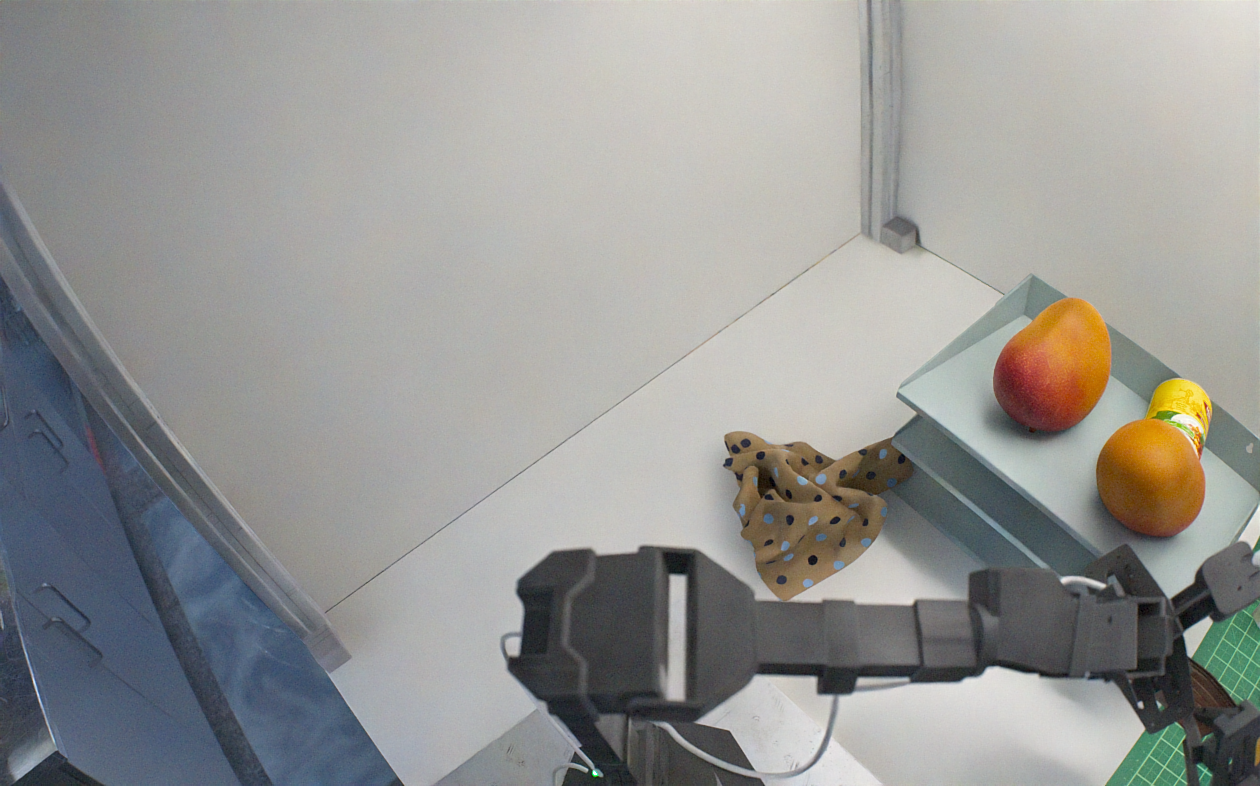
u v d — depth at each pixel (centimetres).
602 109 91.4
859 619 51.2
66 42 51.7
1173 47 76.4
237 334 78.2
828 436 113.0
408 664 100.7
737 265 121.4
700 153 104.5
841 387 117.8
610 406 120.9
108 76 56.2
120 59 56.1
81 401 268.1
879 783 82.7
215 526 84.4
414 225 84.8
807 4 100.9
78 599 147.1
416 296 89.9
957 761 84.1
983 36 98.3
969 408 91.3
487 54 78.8
